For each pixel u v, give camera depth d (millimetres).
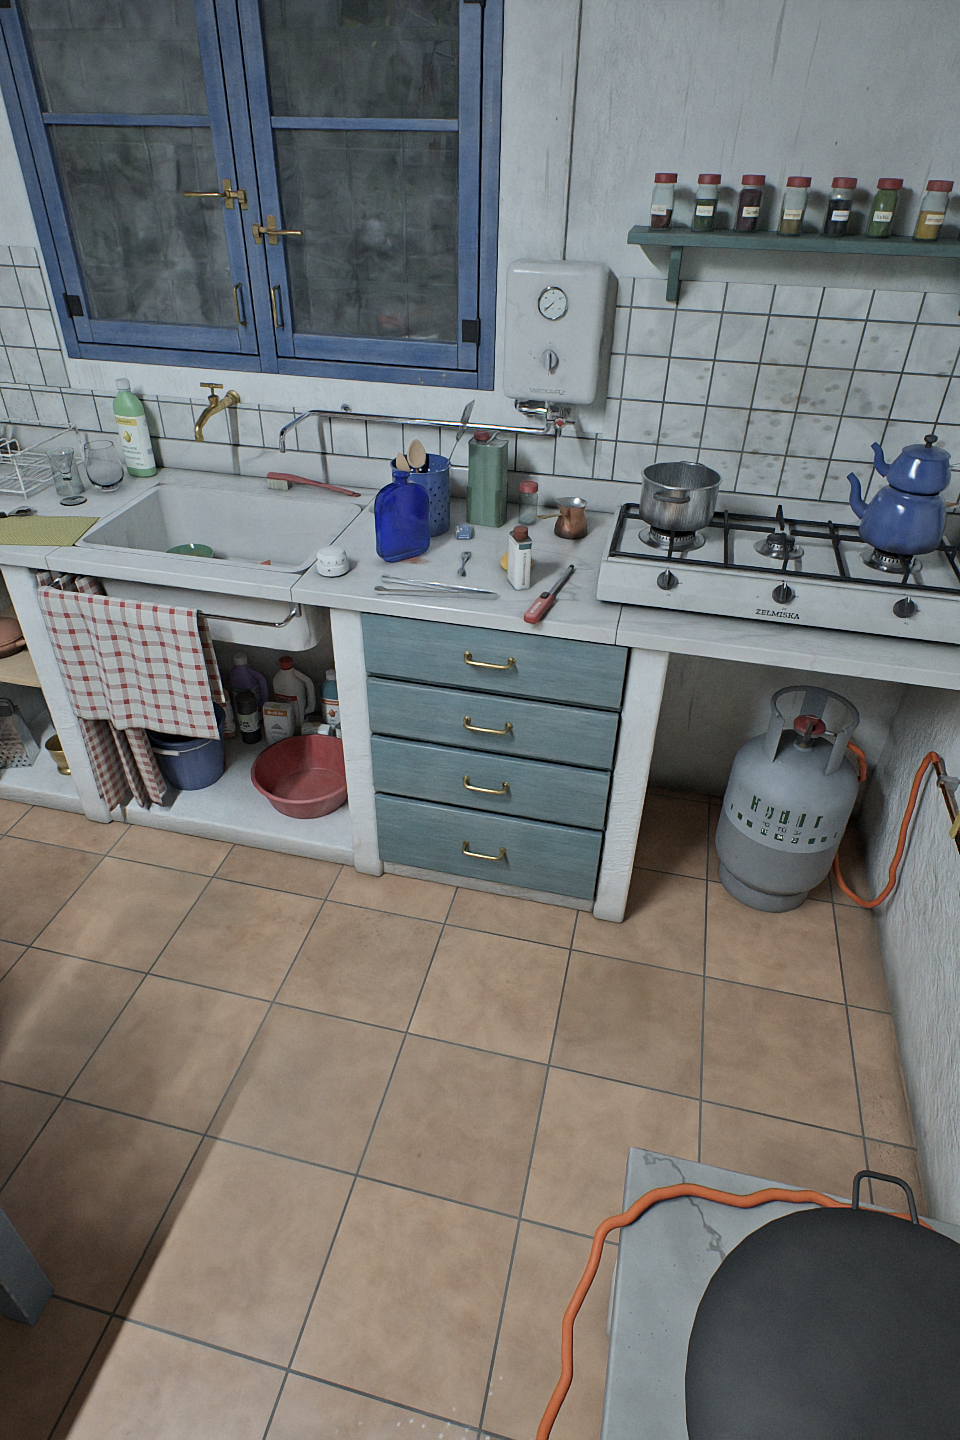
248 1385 1402
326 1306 1495
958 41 1538
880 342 1827
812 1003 2016
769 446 2001
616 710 1829
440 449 2200
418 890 2294
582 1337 1462
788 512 2066
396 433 2204
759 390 1938
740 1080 1854
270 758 2514
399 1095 1817
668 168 1750
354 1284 1524
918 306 1774
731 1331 925
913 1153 1727
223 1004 1996
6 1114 1773
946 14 1522
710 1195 1198
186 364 2254
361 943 2146
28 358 2336
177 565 1901
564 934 2177
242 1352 1439
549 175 1808
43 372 2349
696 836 2477
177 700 2016
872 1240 997
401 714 1956
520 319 1892
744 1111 1796
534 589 1825
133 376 2300
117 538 2139
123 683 2025
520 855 2122
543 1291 1518
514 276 1845
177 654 1931
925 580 1697
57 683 2198
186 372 2259
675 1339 1069
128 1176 1673
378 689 1931
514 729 1902
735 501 2081
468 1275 1538
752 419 1977
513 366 1953
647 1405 1015
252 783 2541
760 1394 870
